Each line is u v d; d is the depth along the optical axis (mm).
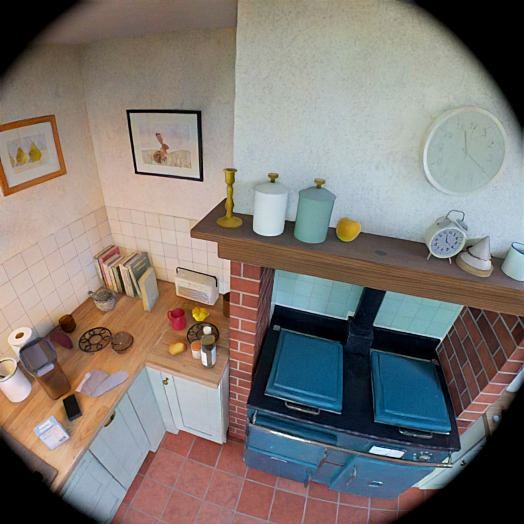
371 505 1408
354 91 657
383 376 1240
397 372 1258
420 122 645
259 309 1176
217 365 1291
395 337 1499
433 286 798
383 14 545
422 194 732
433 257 727
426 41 546
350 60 623
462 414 1096
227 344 1402
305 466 1308
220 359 1321
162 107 1254
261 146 800
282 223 788
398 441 1033
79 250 1520
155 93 1227
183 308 1620
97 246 1660
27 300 1228
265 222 769
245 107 756
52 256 1341
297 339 1432
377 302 1276
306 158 780
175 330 1466
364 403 1191
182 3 706
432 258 721
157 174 1429
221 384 1298
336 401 1144
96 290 1716
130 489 1460
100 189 1603
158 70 1167
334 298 1517
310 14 593
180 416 1596
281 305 1666
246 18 636
